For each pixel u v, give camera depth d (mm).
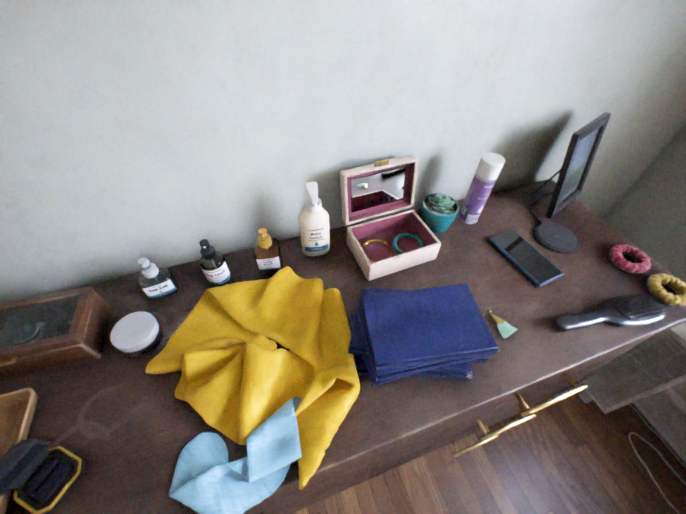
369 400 511
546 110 747
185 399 495
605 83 748
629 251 718
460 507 1105
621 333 600
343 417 478
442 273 683
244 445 466
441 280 671
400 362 471
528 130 776
